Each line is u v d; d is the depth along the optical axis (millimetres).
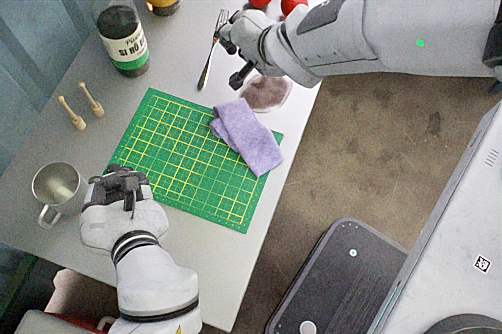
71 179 824
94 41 947
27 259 1201
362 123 1803
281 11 995
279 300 1538
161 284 448
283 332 1254
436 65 275
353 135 1782
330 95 1846
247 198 828
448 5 245
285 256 1594
